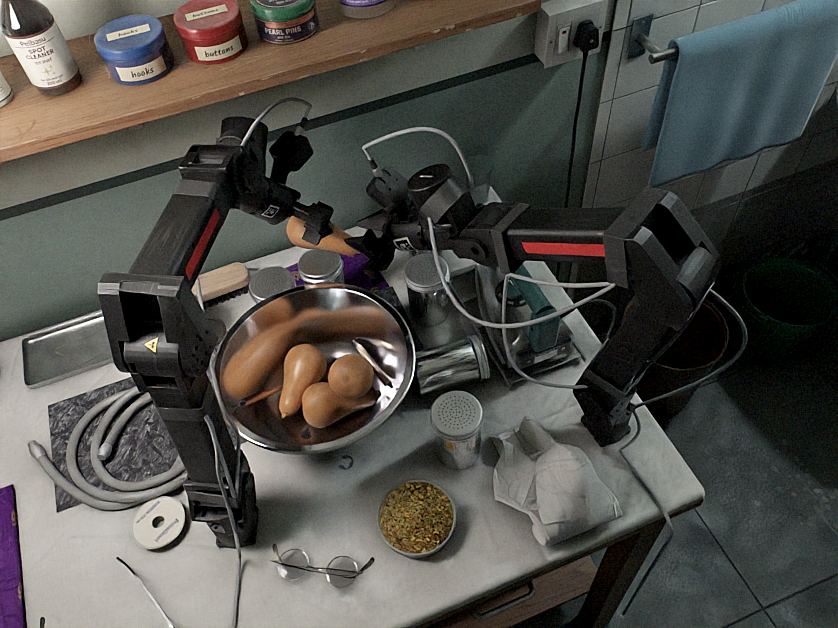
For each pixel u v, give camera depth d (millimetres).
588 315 1974
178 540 1010
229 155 856
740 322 861
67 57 845
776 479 1859
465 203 934
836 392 2002
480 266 1215
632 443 1057
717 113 1399
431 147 1314
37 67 828
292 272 1308
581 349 1165
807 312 2064
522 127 1364
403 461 1063
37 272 1191
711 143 1461
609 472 1032
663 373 1770
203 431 824
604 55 1309
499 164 1414
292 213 1025
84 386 1183
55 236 1152
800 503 1817
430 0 944
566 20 1163
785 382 2032
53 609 964
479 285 1210
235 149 865
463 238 917
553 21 1154
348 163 1268
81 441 1116
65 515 1045
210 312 1263
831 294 1960
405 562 971
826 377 2033
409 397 1130
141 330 743
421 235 979
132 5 940
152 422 1129
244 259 1344
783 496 1830
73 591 977
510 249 882
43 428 1138
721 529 1789
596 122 1422
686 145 1442
